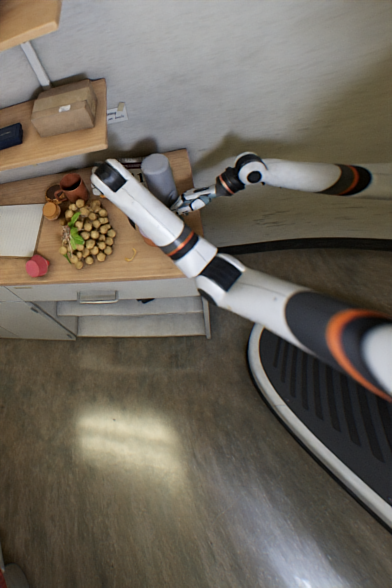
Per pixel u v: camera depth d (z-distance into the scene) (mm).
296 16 749
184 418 1366
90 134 826
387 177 725
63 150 835
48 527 1392
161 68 908
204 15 770
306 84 874
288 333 477
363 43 797
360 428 1073
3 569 1261
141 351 1608
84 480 1398
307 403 1103
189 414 1366
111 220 1093
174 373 1480
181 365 1487
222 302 606
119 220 1080
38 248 1155
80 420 1532
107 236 1064
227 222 1457
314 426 1084
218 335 1491
